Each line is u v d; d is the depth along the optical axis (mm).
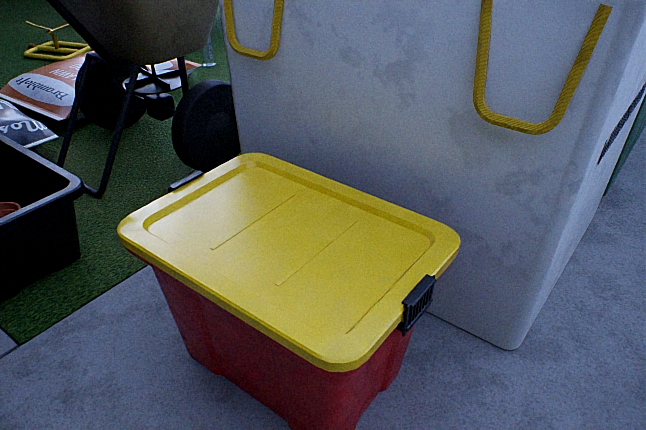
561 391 868
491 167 769
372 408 841
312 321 615
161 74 1469
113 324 988
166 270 696
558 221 751
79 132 1657
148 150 1559
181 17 1259
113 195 1356
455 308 960
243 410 837
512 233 804
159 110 1477
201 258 709
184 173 1449
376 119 857
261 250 724
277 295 651
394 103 820
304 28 856
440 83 753
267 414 831
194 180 860
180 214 794
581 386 876
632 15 572
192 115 1301
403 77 786
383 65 797
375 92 832
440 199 857
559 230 763
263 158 922
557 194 726
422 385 877
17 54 2292
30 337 960
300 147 1004
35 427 810
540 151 711
